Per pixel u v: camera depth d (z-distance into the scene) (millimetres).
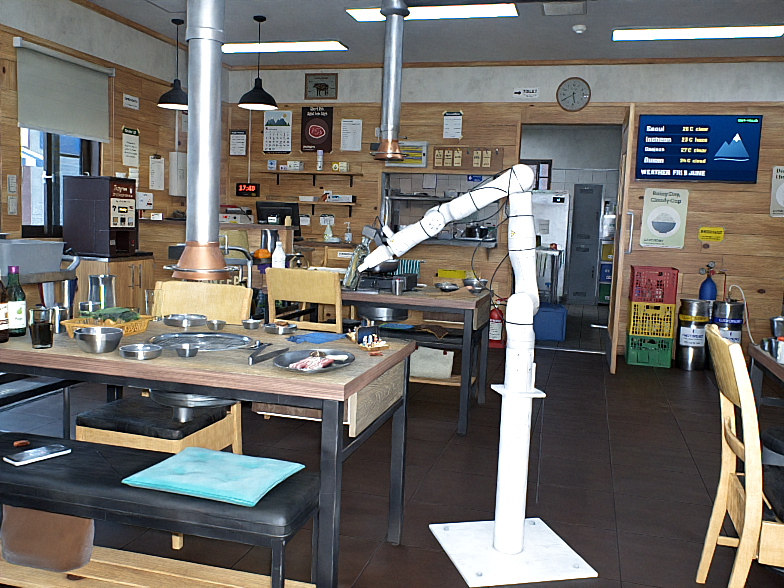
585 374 5550
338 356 2020
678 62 6106
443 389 4853
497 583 2247
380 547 2474
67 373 1971
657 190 6276
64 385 2475
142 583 1909
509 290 6690
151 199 5385
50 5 4872
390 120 4088
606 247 10794
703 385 5330
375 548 2465
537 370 5626
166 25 5760
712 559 2489
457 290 4119
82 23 5182
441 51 6246
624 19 5068
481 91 6613
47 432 3576
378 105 6870
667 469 3412
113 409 2533
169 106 5771
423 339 4437
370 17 5216
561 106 6394
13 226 4688
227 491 1701
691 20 5024
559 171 10919
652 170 6200
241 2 5047
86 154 5354
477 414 4253
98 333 2084
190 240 2183
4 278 2387
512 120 6558
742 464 2686
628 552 2516
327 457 1776
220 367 1883
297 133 7129
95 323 2365
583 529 2692
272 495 1760
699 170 6100
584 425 4113
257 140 7250
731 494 2204
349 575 2271
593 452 3624
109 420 2426
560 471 3321
